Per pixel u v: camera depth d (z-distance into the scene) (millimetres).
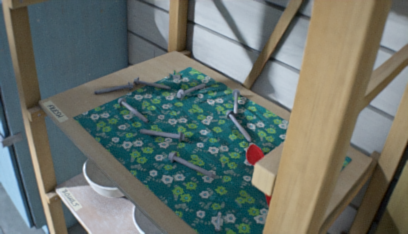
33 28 1016
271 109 825
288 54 838
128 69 929
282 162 285
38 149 840
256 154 678
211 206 577
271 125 772
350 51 215
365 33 204
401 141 660
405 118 640
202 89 867
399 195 642
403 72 656
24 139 1141
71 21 1101
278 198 301
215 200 588
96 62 1237
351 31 210
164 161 654
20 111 1091
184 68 954
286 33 822
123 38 1281
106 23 1201
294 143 270
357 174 663
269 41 846
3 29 949
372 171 712
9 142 1100
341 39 216
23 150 1154
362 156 709
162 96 833
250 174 644
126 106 770
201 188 607
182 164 652
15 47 700
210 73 943
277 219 310
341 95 229
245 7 881
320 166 259
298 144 268
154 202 575
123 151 668
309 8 758
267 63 891
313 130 254
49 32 1060
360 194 814
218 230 532
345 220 869
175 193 594
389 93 690
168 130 730
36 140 826
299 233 296
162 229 537
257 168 308
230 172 644
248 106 825
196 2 995
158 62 972
